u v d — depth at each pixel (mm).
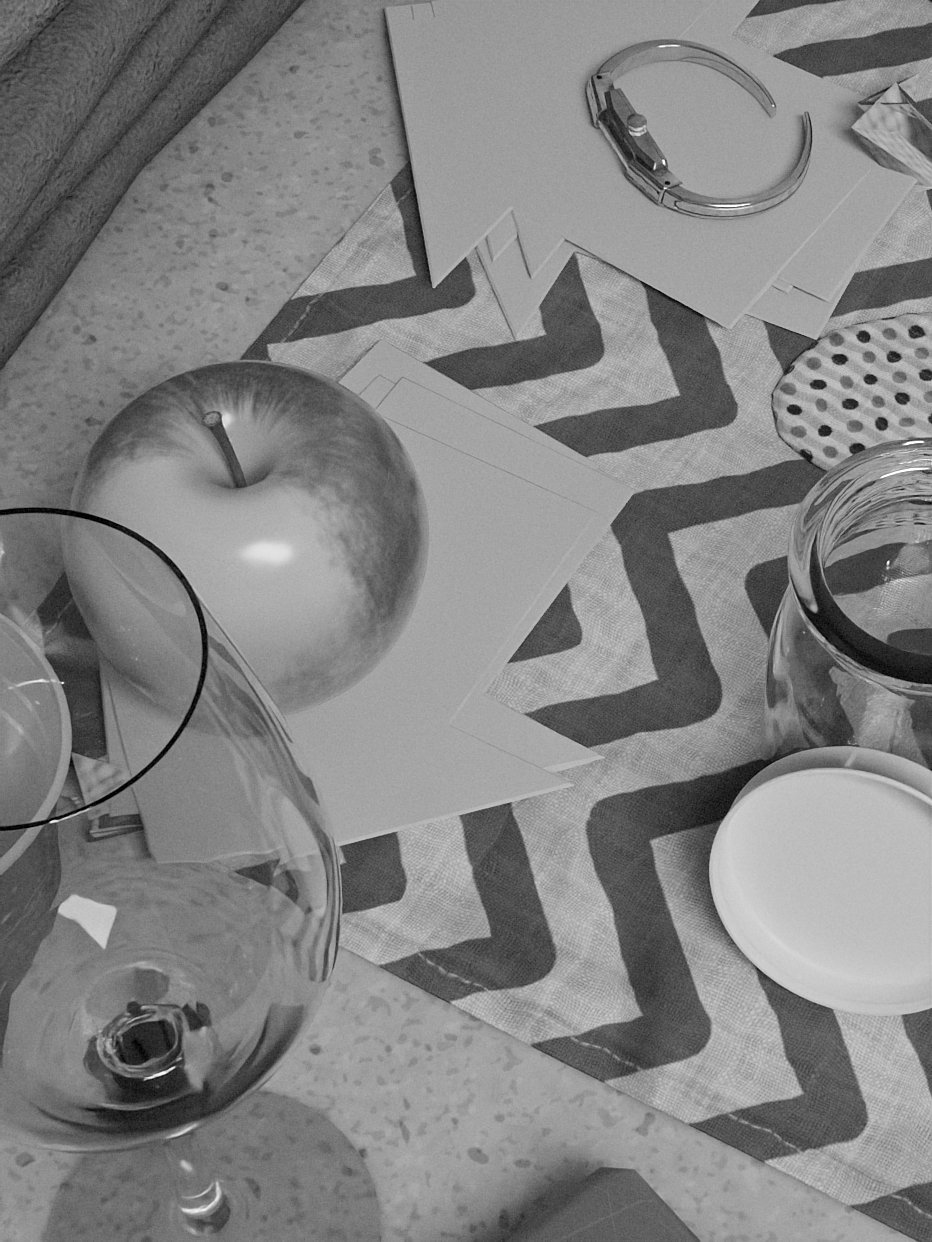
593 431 743
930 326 764
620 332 761
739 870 654
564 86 799
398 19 811
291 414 643
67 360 745
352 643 644
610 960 662
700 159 788
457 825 678
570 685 701
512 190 777
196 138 788
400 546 646
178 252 767
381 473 643
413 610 667
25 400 737
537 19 812
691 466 739
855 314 770
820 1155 640
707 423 747
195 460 639
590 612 713
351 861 671
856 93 813
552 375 752
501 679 701
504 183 778
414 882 669
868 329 762
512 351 755
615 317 764
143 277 761
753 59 810
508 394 747
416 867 671
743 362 758
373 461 642
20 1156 628
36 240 740
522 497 720
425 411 735
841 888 650
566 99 796
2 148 701
